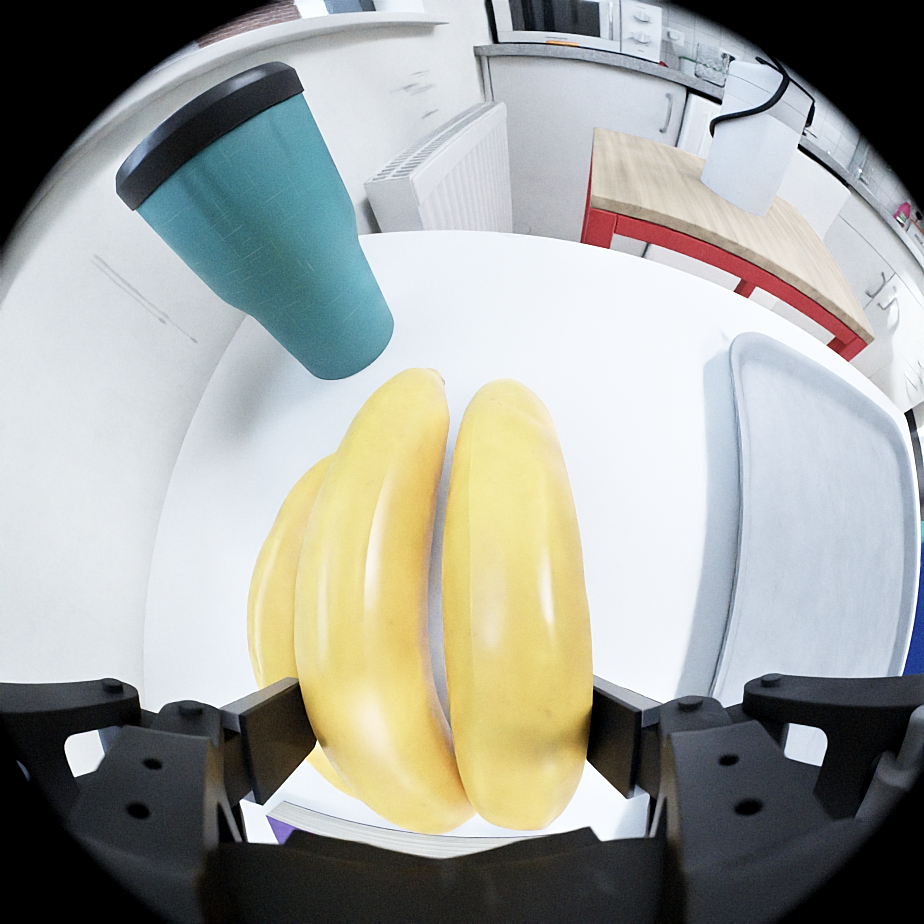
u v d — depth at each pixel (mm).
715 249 180
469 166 359
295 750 55
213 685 148
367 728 55
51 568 84
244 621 155
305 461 172
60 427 87
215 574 165
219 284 87
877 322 388
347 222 100
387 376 178
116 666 137
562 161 595
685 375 156
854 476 121
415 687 66
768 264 158
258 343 205
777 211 172
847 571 109
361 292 138
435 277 194
